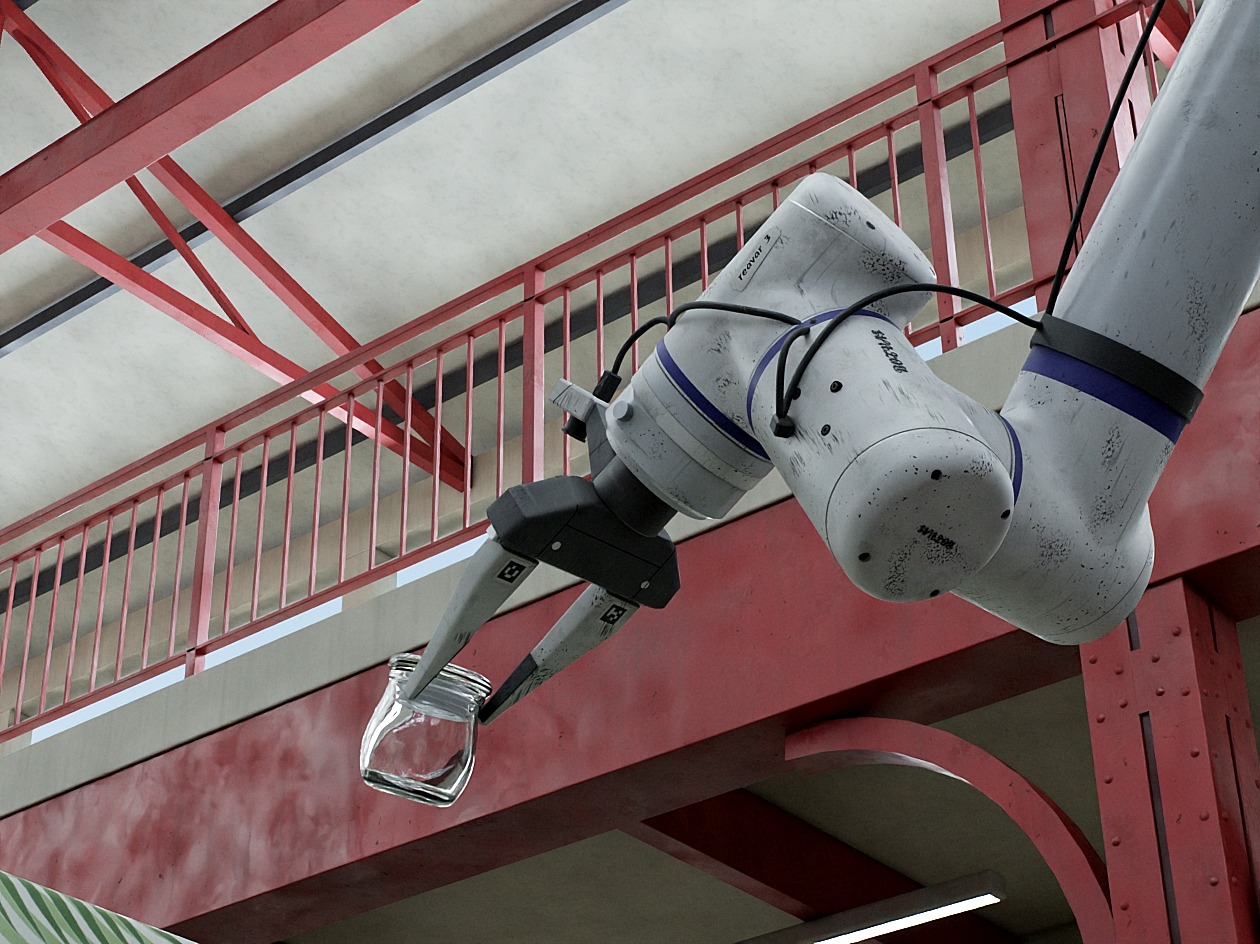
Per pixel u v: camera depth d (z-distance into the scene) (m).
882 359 1.260
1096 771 5.738
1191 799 5.542
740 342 1.320
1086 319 1.331
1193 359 1.328
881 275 1.309
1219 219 1.317
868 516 1.201
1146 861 5.553
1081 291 1.341
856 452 1.216
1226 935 5.348
